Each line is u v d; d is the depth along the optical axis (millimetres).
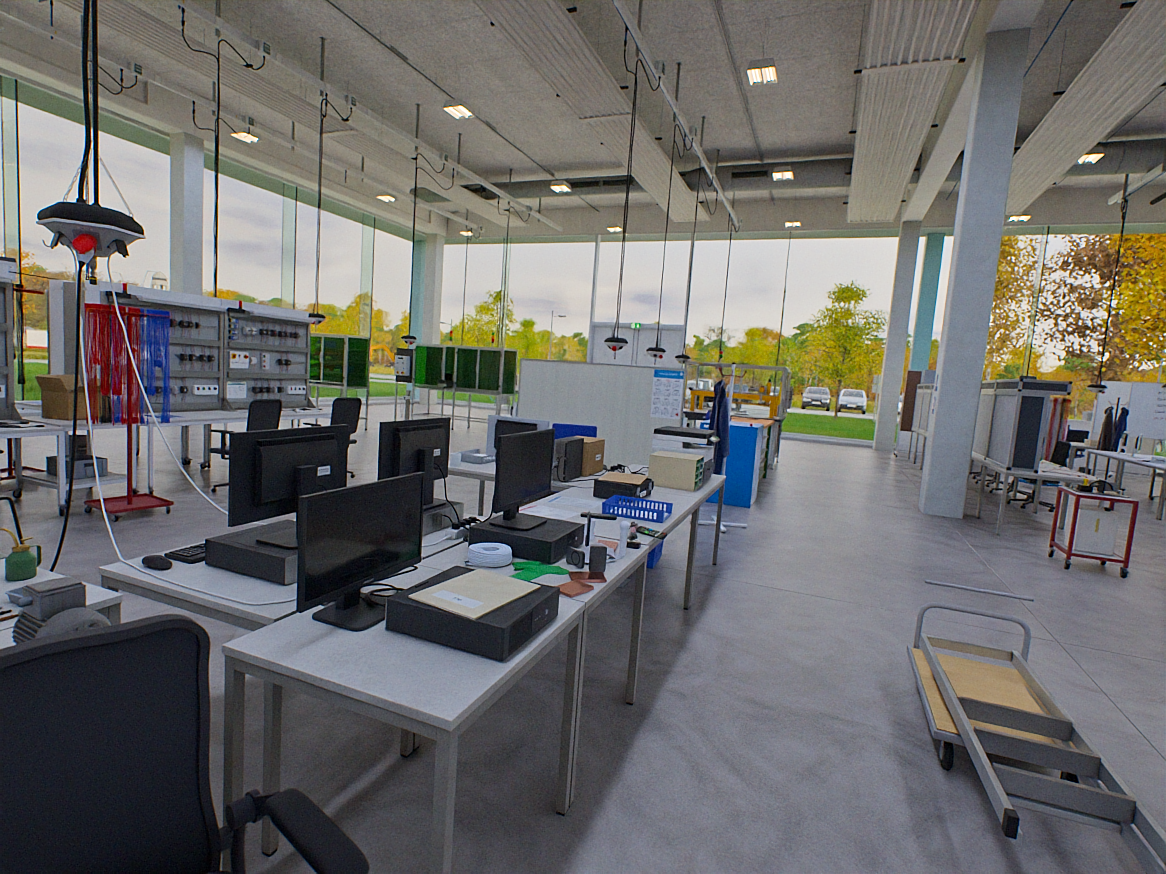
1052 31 8058
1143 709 3136
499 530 2514
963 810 2270
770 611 4133
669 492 4128
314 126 11997
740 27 9001
